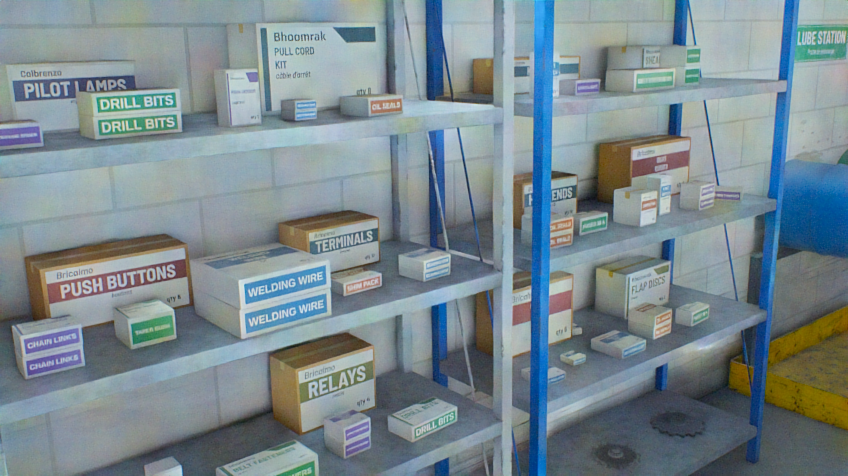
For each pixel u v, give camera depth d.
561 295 2.590
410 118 1.742
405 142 2.265
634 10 2.840
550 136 2.023
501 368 2.067
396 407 2.197
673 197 2.867
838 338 4.217
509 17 1.866
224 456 1.957
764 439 3.219
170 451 1.986
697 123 3.202
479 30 2.411
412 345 2.466
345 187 2.211
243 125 1.603
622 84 2.330
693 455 2.811
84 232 1.798
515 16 2.492
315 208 2.163
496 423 2.095
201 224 1.968
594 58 2.753
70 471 1.873
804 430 3.285
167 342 1.585
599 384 2.340
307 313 1.681
